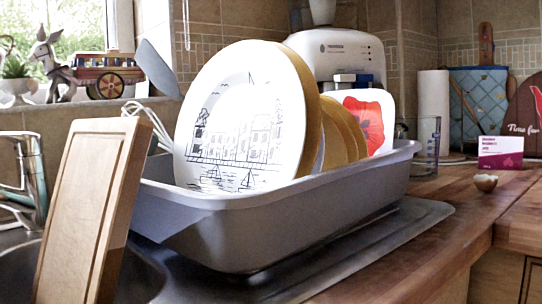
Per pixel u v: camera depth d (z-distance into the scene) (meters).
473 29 1.036
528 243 0.427
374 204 0.491
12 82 0.590
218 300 0.324
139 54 0.551
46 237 0.447
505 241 0.451
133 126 0.347
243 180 0.453
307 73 0.420
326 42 0.741
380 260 0.377
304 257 0.406
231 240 0.330
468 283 0.514
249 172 0.447
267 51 0.435
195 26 0.799
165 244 0.413
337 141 0.501
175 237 0.388
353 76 0.730
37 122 0.608
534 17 0.895
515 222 0.447
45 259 0.433
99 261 0.330
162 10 0.778
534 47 0.911
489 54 0.996
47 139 0.622
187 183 0.516
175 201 0.338
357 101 0.646
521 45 0.938
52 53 0.680
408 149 0.513
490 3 0.982
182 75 0.790
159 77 0.563
